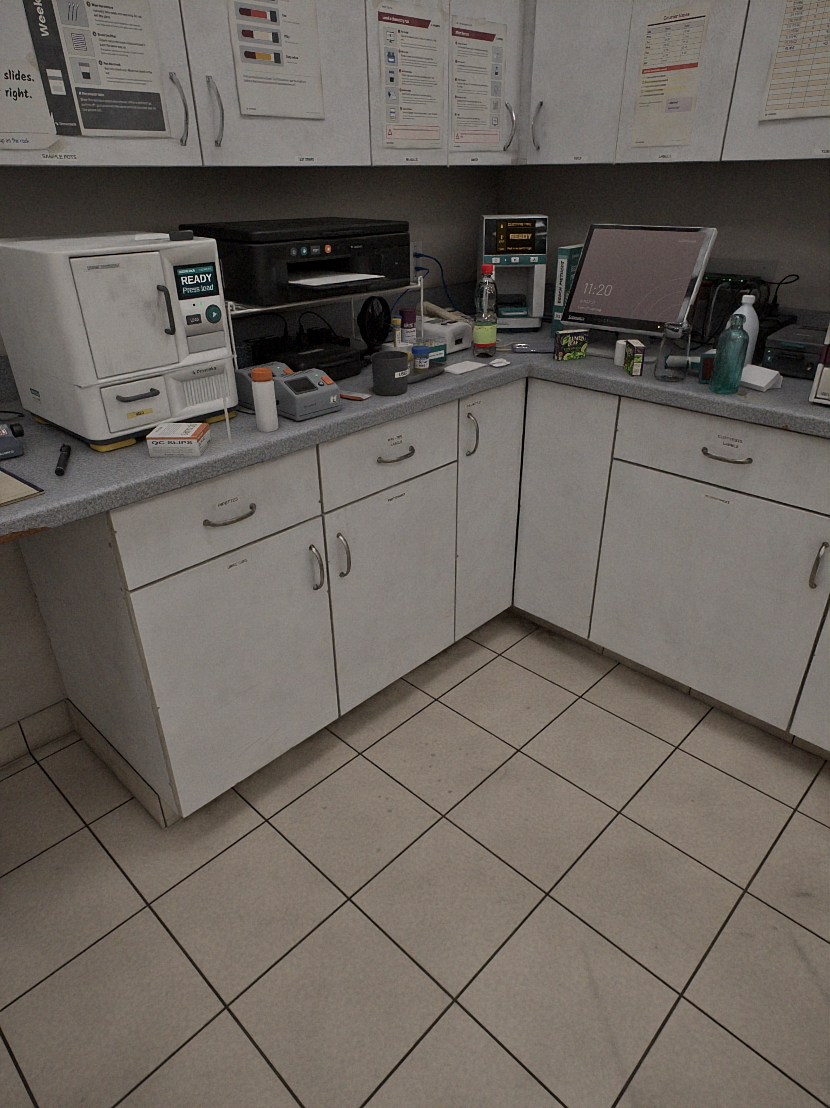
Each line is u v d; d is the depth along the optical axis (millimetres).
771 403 1535
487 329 1891
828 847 1617
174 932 1448
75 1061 1245
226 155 1430
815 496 1532
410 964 1385
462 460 1856
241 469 1361
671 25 1661
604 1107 1177
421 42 1677
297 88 1490
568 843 1627
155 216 1683
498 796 1749
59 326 1188
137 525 1242
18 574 1726
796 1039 1267
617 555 1945
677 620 1885
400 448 1667
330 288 1531
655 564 1871
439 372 1770
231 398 1447
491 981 1355
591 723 1976
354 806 1725
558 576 2121
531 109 1965
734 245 2028
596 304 1922
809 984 1350
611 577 1986
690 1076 1216
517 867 1572
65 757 1880
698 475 1699
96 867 1584
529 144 2005
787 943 1420
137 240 1298
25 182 1476
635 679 2144
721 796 1746
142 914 1483
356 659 1809
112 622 1397
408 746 1902
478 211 2454
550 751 1882
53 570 1561
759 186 1935
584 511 1969
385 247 1761
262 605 1516
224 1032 1282
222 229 1549
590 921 1460
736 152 1659
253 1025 1291
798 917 1468
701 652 1869
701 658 1876
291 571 1544
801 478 1539
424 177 2232
